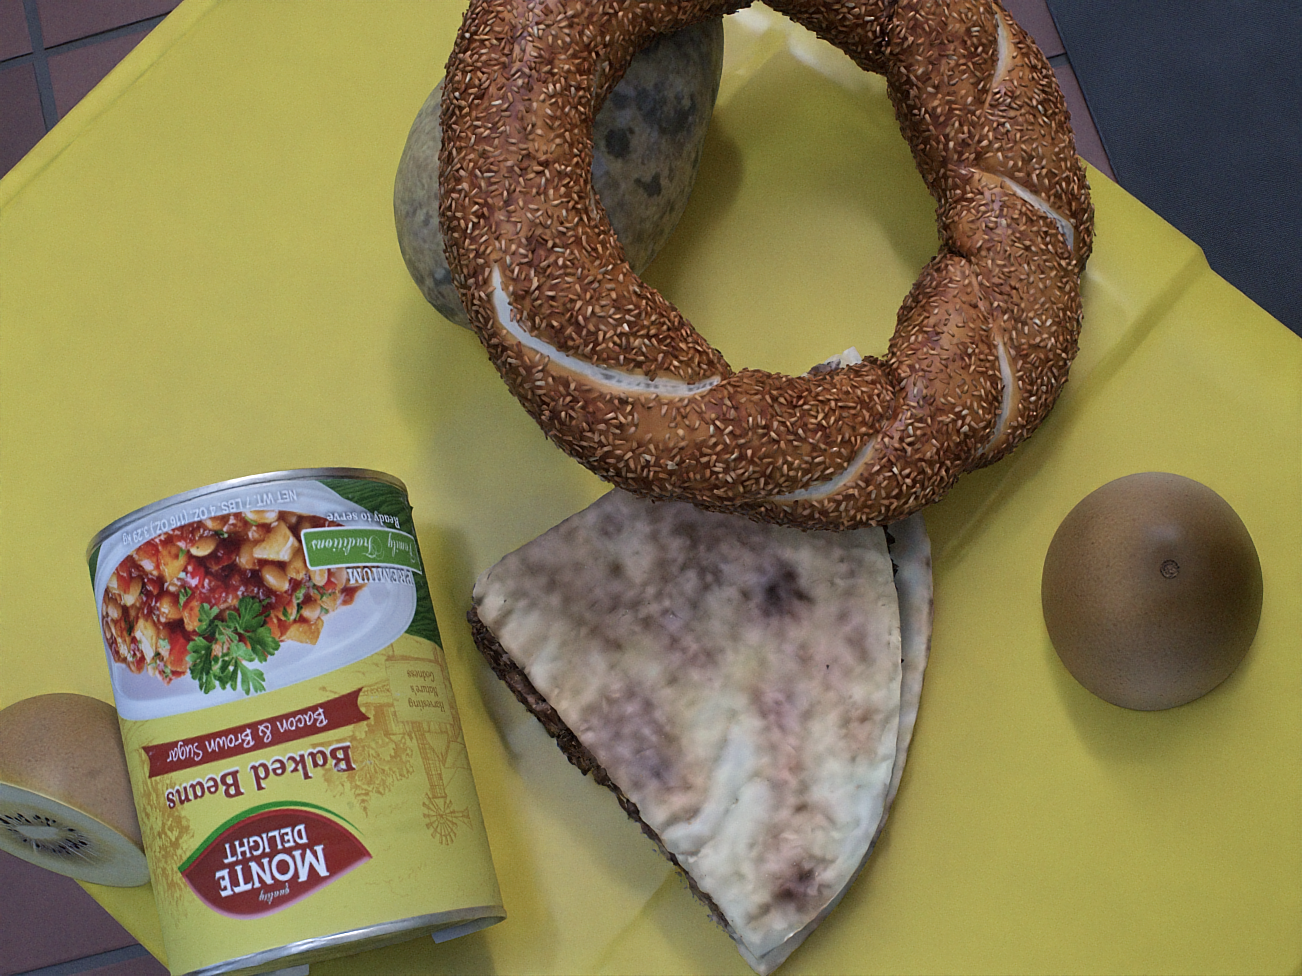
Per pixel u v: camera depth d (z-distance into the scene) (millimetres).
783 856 478
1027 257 493
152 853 457
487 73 454
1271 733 498
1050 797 499
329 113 555
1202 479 514
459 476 527
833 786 481
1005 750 502
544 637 494
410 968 500
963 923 493
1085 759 500
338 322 541
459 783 465
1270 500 511
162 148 556
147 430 538
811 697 487
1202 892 490
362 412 534
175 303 546
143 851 480
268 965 478
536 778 509
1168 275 527
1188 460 515
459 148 453
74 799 469
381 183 549
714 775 484
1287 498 511
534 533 522
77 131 576
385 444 532
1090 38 1075
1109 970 488
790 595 491
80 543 532
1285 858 491
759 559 493
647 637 491
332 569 458
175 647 452
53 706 487
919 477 475
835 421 468
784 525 494
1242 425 516
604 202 490
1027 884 494
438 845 451
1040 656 507
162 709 452
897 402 478
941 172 505
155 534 458
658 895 500
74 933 959
